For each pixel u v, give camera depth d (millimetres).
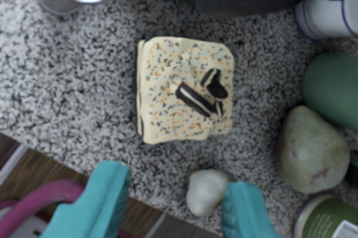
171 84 284
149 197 333
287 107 391
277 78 379
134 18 303
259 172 386
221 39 343
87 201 96
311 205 421
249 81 364
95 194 100
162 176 336
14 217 827
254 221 102
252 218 104
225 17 208
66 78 285
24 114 274
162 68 278
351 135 446
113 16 295
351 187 462
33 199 787
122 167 122
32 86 274
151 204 336
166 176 338
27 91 273
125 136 315
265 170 390
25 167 944
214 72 292
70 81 287
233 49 350
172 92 285
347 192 460
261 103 374
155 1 309
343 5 325
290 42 380
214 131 306
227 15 202
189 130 296
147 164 328
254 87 368
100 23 291
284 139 362
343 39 416
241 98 362
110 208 96
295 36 382
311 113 364
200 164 352
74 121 293
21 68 268
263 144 383
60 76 283
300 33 385
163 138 287
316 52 399
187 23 326
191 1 299
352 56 353
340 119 355
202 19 332
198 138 301
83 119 296
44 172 969
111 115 307
